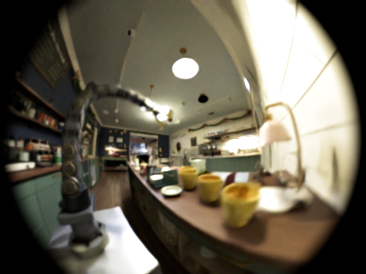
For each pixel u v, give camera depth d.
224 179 0.462
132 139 7.894
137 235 0.474
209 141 3.800
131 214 0.852
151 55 0.884
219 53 0.833
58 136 0.445
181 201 0.269
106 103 1.865
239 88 1.623
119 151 4.097
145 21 0.315
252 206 0.086
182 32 0.539
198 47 0.782
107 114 2.536
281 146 0.349
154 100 2.289
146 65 1.073
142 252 0.095
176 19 0.349
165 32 0.523
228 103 2.430
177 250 0.313
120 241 0.109
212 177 0.329
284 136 0.108
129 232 0.170
